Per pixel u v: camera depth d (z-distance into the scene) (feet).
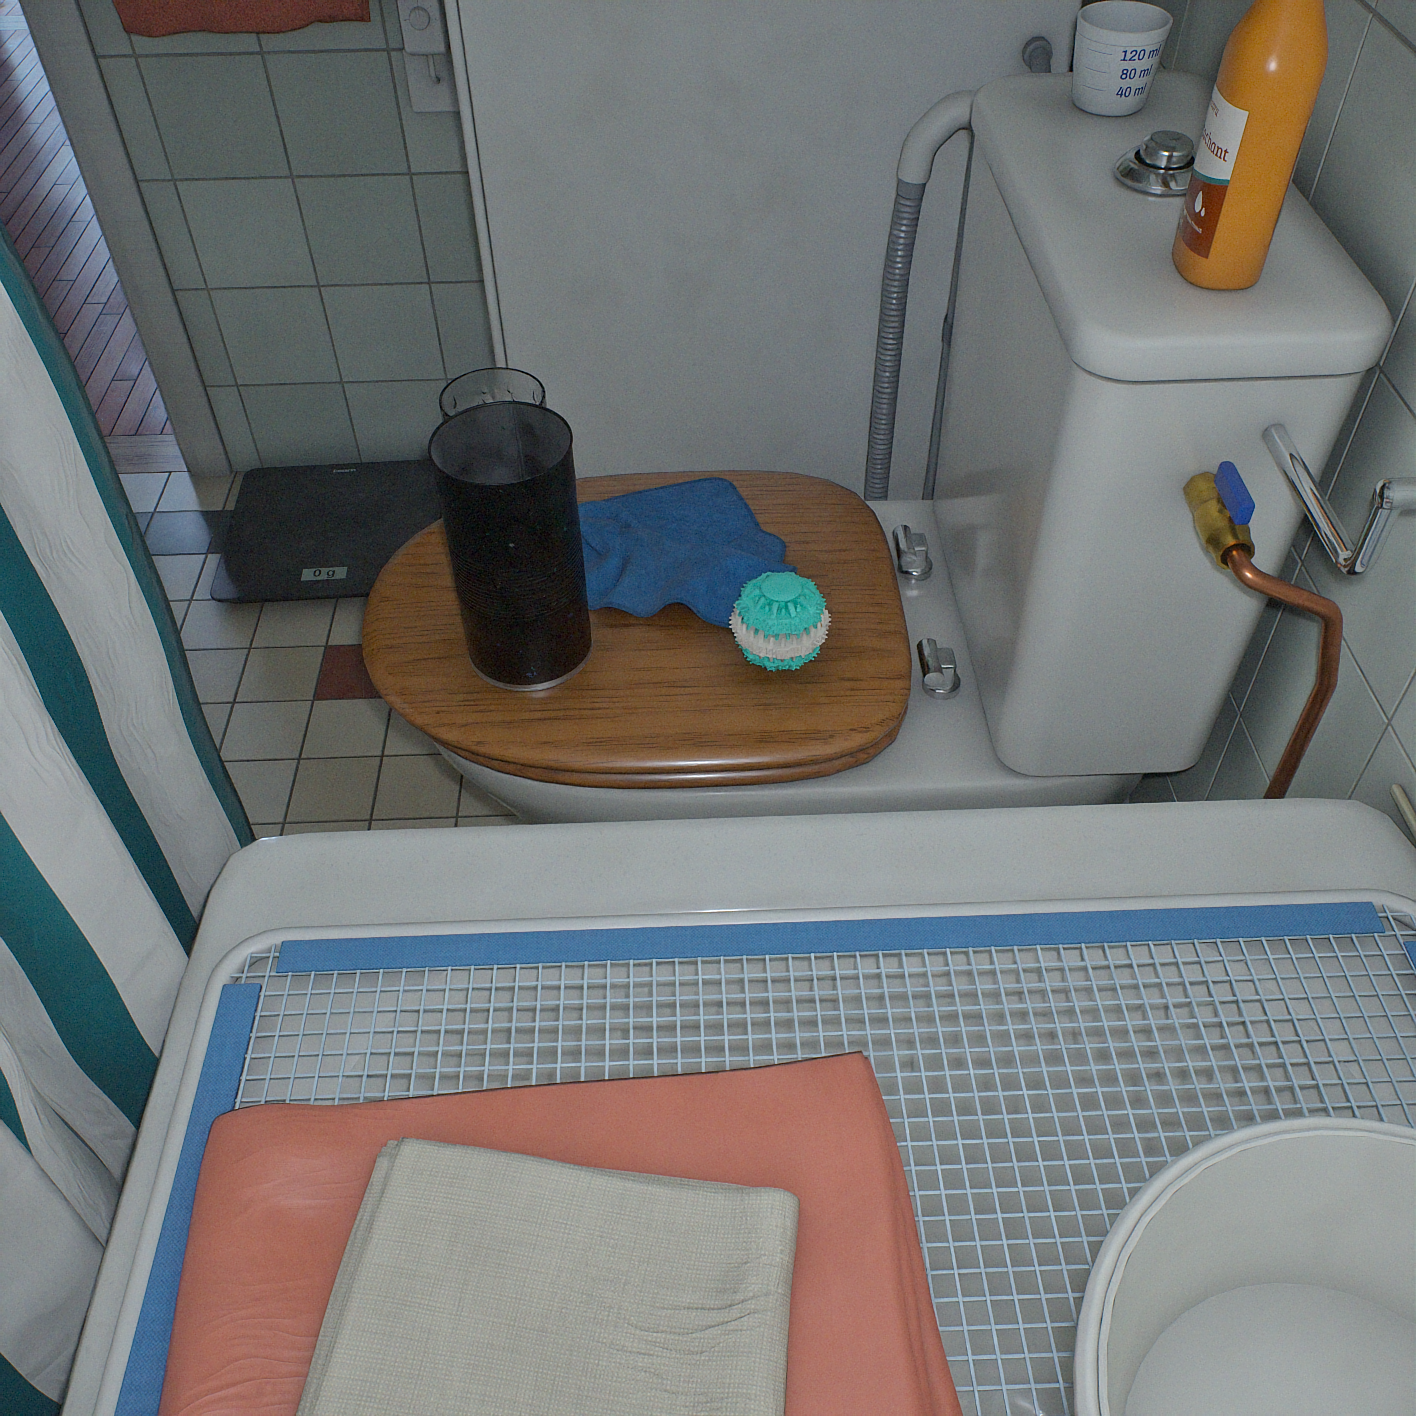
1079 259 2.628
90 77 5.213
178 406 6.292
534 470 3.299
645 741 3.295
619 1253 1.893
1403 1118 2.128
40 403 2.080
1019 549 3.051
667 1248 1.894
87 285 7.937
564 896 2.446
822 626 3.359
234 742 5.328
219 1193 1.962
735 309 4.492
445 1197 1.949
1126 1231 1.647
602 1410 1.755
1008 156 2.990
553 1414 1.753
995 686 3.361
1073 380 2.582
